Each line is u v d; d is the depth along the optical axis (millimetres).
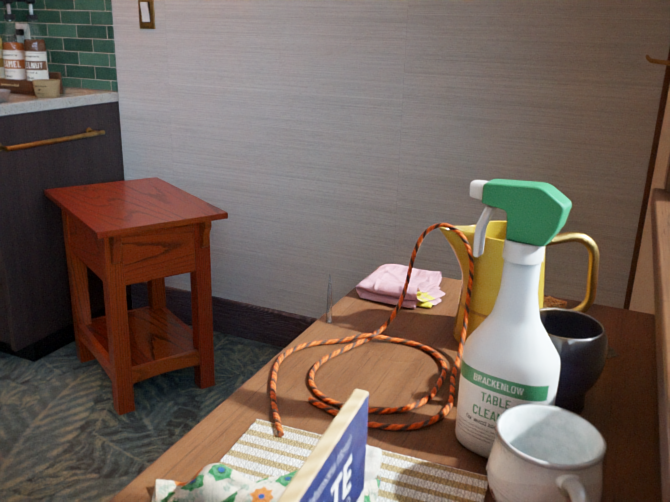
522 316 591
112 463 1835
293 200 2342
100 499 1696
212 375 2229
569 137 1905
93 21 2473
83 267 2278
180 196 2198
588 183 1919
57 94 2270
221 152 2412
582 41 1823
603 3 1776
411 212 2170
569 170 1930
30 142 2190
